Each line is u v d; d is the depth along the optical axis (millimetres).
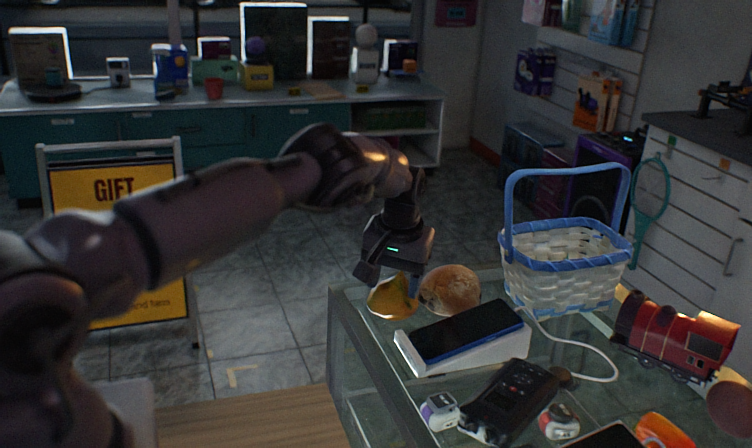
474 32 4522
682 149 2409
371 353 967
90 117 3422
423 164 4210
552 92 3815
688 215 2415
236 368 2426
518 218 3768
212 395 2288
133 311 2414
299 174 576
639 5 3122
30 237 430
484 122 4633
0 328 369
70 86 3563
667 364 912
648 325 920
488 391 833
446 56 4527
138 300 2413
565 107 3713
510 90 4273
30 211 3534
